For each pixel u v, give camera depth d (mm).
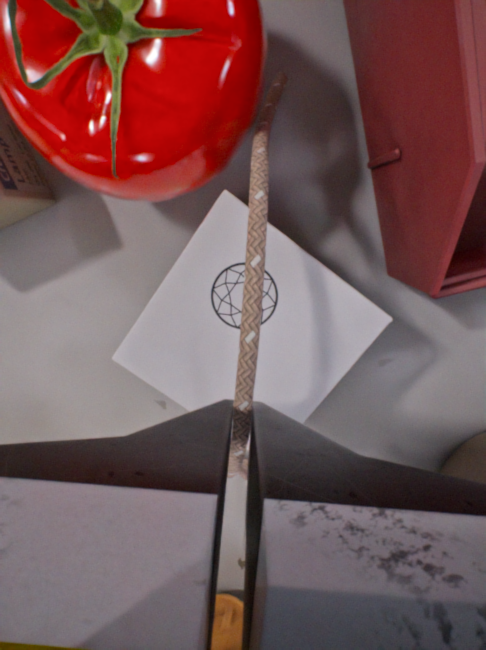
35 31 92
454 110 83
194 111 96
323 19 139
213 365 122
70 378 178
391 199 132
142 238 161
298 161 151
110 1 92
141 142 98
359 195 154
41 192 148
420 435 180
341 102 145
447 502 51
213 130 101
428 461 183
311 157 151
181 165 105
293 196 155
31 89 95
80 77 94
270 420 86
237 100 100
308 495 50
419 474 58
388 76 111
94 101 97
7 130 141
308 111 146
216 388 124
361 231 157
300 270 114
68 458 54
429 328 167
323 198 154
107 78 95
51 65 94
